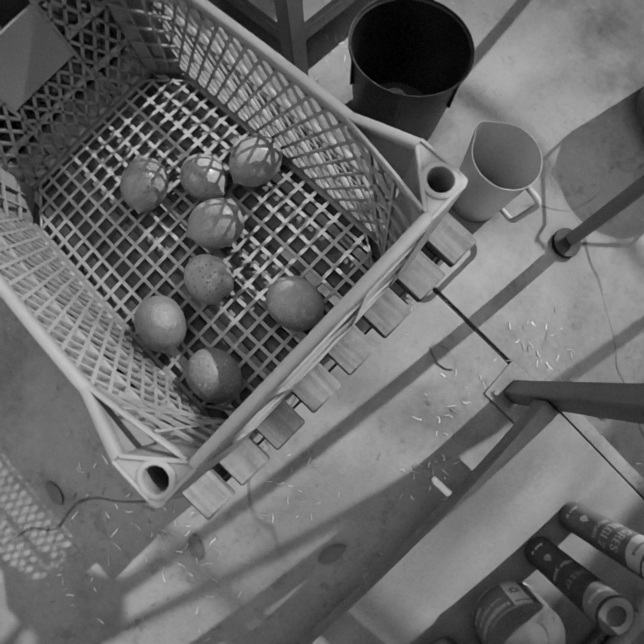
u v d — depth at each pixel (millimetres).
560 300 998
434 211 356
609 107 1053
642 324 990
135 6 533
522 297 999
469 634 713
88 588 932
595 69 1066
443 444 965
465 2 1090
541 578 723
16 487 959
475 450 963
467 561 729
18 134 657
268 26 904
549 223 1018
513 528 734
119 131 670
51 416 978
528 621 630
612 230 1016
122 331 614
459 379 981
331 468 962
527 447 750
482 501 740
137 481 332
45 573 936
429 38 886
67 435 971
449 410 973
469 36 791
